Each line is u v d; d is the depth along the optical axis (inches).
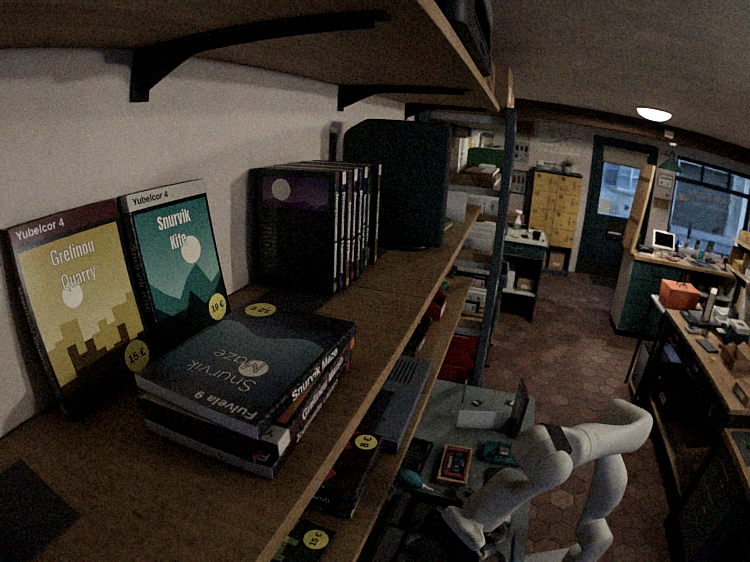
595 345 155.04
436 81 28.23
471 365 77.62
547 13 42.49
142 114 16.07
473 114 59.42
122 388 15.06
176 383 12.47
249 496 10.95
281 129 27.61
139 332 16.22
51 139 11.89
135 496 10.06
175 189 18.43
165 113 17.41
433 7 11.53
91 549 7.74
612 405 28.87
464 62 19.18
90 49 12.30
